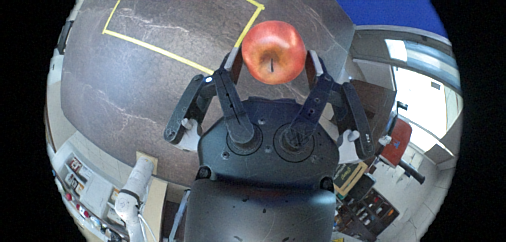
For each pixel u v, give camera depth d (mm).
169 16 310
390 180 2160
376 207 2111
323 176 53
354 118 67
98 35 183
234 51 114
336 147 61
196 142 76
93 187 543
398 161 893
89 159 772
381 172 2616
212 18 364
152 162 467
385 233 1119
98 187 635
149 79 370
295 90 563
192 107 86
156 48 340
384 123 963
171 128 74
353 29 536
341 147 66
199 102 108
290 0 402
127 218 170
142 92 374
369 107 1214
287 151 61
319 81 84
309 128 59
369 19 389
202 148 67
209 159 63
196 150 73
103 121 326
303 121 61
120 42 264
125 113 369
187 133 79
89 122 281
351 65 1558
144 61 339
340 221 2863
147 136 435
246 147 64
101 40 205
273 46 100
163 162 498
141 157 435
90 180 559
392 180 2088
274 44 98
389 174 2296
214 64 430
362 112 68
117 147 390
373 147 55
